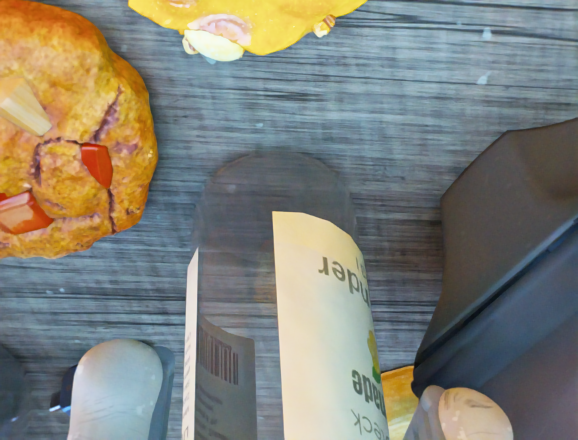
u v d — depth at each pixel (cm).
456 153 28.7
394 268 32.6
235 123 27.3
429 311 34.6
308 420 21.2
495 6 24.9
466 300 26.4
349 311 24.4
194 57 25.4
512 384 23.5
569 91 27.2
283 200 29.8
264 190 26.5
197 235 27.3
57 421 38.5
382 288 33.4
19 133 24.1
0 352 34.7
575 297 22.5
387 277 33.0
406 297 33.9
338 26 25.0
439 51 25.8
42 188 25.4
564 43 25.9
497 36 25.6
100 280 32.1
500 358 24.2
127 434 10.3
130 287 32.5
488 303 26.9
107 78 24.0
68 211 26.2
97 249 30.9
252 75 26.0
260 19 23.9
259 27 24.1
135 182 26.3
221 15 23.7
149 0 23.4
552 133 27.8
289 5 23.3
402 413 35.6
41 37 22.9
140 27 24.6
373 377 23.7
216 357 28.6
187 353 24.9
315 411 21.4
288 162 28.4
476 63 26.2
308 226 25.7
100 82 23.8
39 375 36.0
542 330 23.2
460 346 25.7
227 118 27.1
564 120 28.0
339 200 27.6
